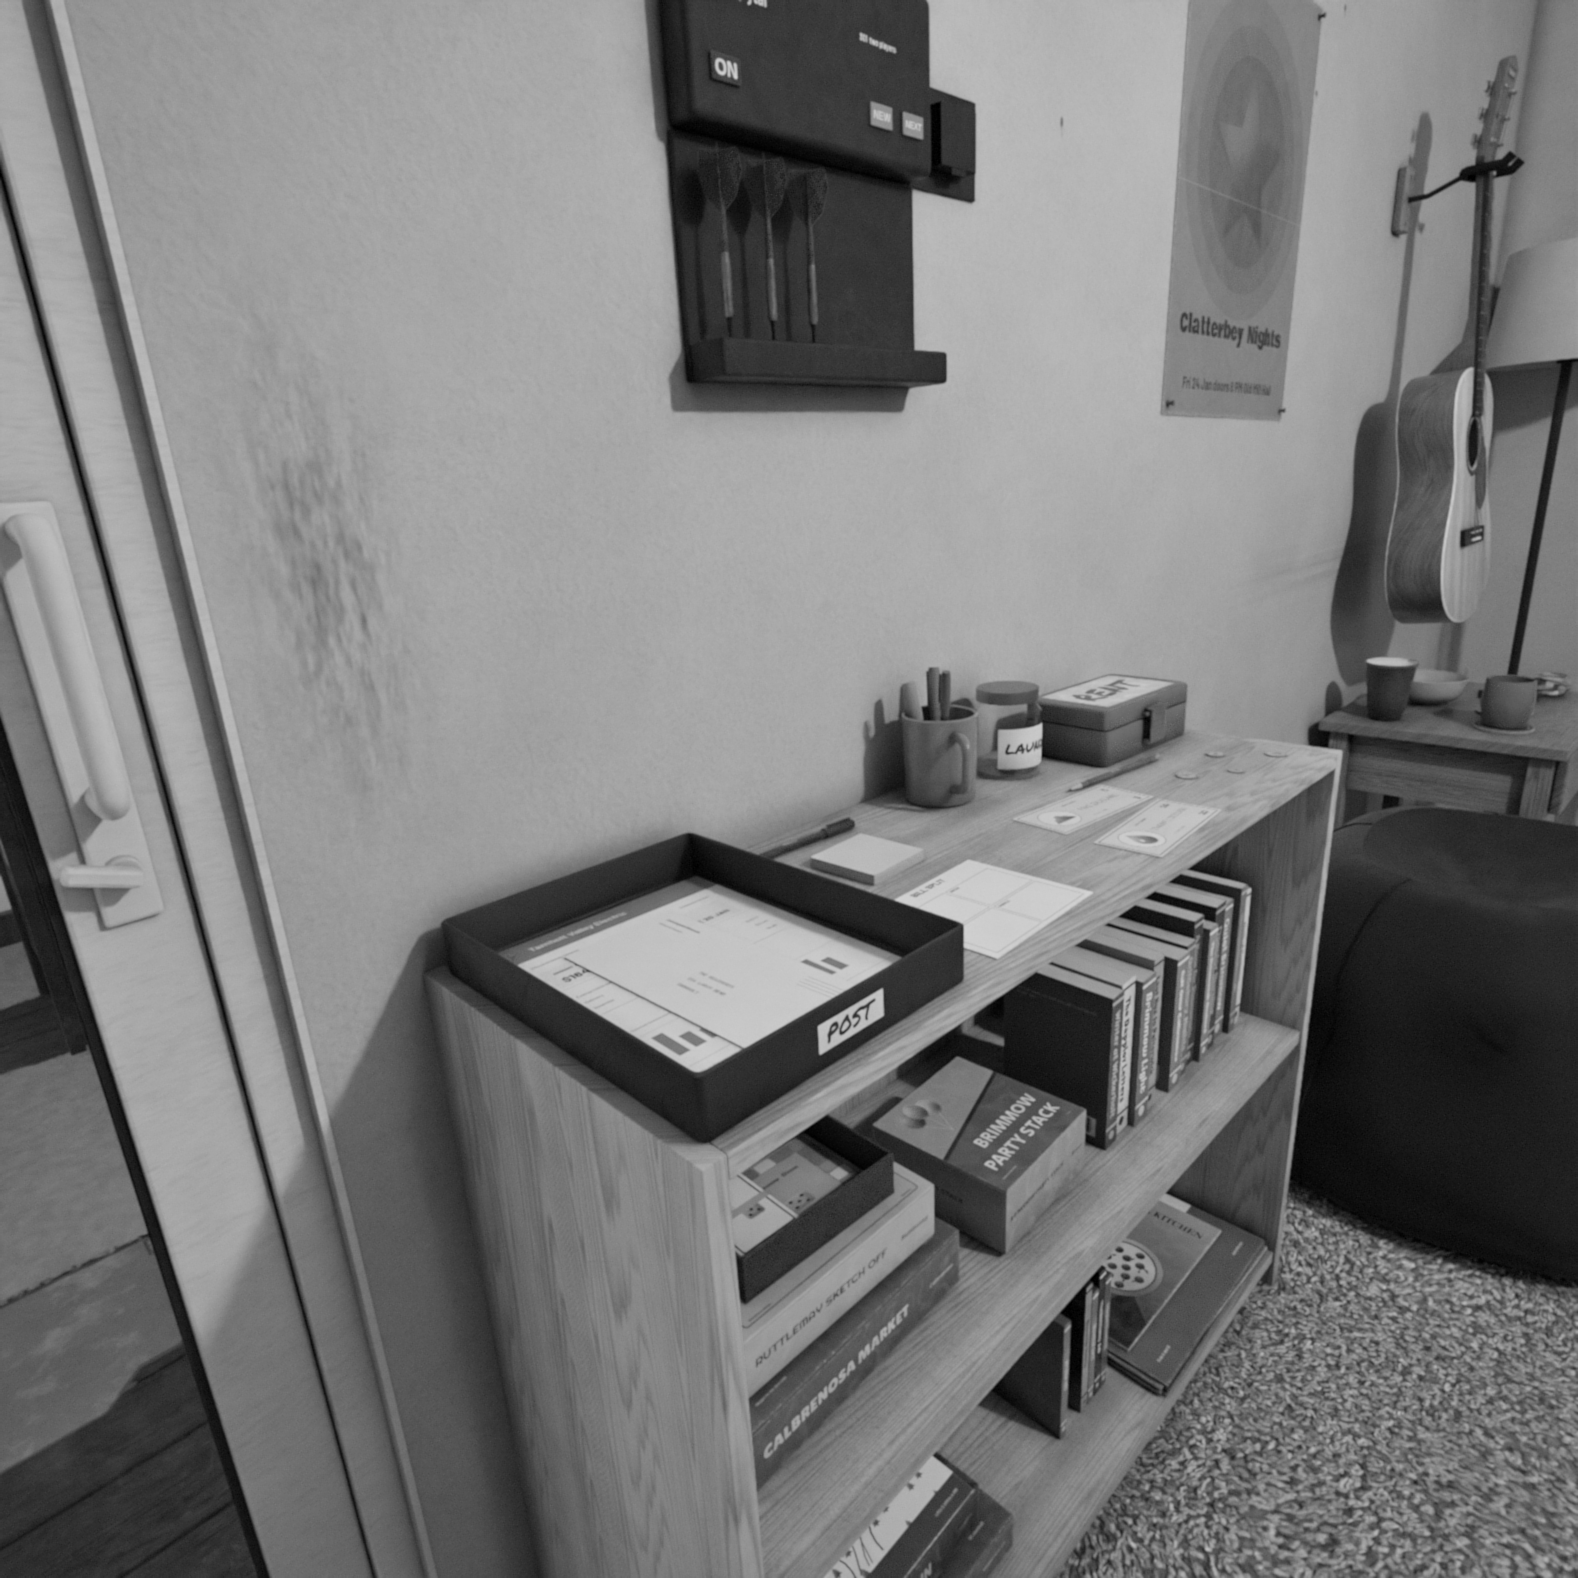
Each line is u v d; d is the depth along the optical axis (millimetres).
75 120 529
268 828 658
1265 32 1404
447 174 661
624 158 749
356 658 678
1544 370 2441
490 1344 869
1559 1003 1276
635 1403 670
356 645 676
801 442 929
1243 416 1587
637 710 853
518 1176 720
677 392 822
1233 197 1428
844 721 1046
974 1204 950
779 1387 750
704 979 702
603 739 834
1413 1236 1463
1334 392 1847
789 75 800
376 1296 781
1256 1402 1239
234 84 569
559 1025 632
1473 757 1906
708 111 754
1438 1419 1204
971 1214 957
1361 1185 1471
